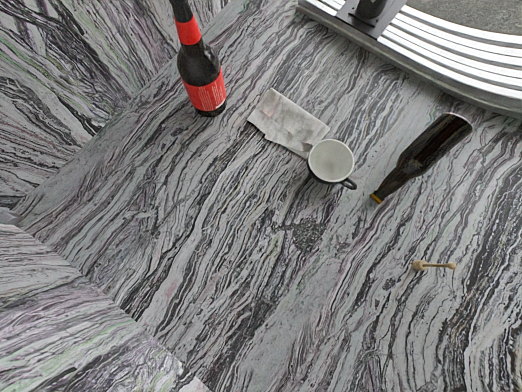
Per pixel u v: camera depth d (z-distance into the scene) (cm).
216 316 53.4
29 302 41.0
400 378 50.8
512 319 54.0
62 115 55.1
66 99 53.9
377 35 66.9
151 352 47.4
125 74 61.3
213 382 50.3
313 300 54.3
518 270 56.3
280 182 61.2
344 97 67.3
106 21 51.9
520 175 61.7
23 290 42.5
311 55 70.8
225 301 54.2
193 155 62.9
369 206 59.7
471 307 54.2
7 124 50.1
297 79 68.7
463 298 54.6
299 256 56.7
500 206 59.8
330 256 56.7
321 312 53.7
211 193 60.4
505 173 61.8
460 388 51.0
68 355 36.7
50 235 57.7
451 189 60.8
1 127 49.9
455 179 61.5
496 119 65.5
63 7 47.0
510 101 63.0
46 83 50.1
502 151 63.3
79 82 53.9
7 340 35.3
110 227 58.2
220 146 63.6
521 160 62.6
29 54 46.9
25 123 51.5
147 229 58.1
